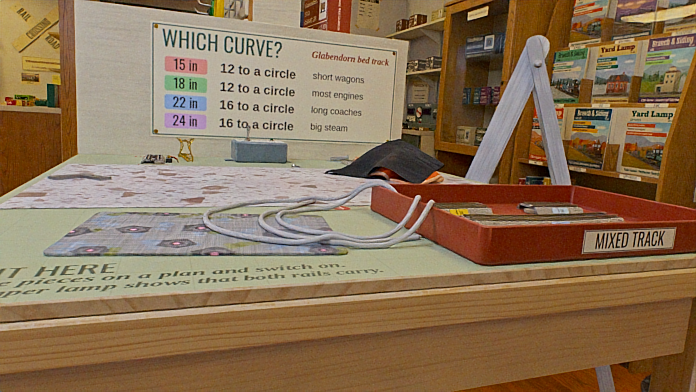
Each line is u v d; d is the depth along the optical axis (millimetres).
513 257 411
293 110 1221
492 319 400
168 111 1118
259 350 363
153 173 822
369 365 399
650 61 2045
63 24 3204
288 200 629
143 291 305
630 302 454
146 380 337
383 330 363
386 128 1319
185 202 591
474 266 403
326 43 1223
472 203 632
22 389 310
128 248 385
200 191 674
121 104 1083
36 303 280
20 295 287
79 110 1056
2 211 492
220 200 617
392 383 410
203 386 352
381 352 401
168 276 335
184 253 382
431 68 3729
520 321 450
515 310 406
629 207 643
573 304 429
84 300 289
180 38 1102
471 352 435
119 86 1076
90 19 1035
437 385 427
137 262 360
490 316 397
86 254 366
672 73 1953
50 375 314
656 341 523
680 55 1926
